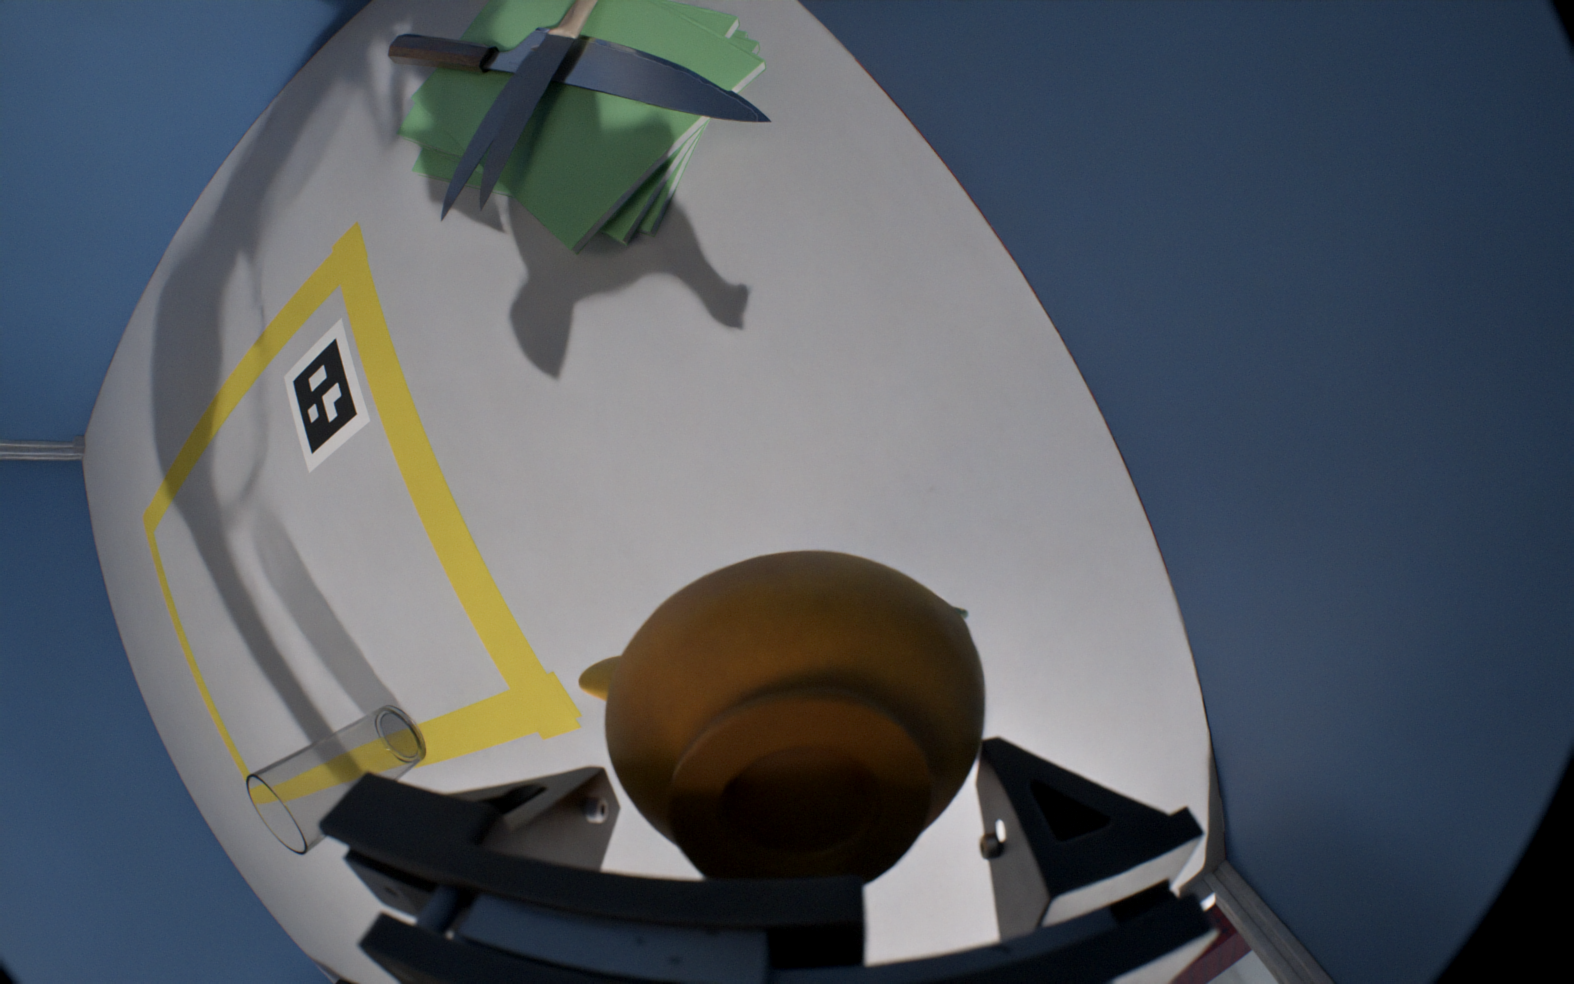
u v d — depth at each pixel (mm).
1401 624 65
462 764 324
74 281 331
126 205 344
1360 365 79
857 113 305
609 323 322
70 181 242
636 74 288
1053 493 273
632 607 309
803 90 312
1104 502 267
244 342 390
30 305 271
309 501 360
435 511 335
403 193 360
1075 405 274
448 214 349
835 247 303
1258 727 169
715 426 308
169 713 423
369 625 343
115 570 462
